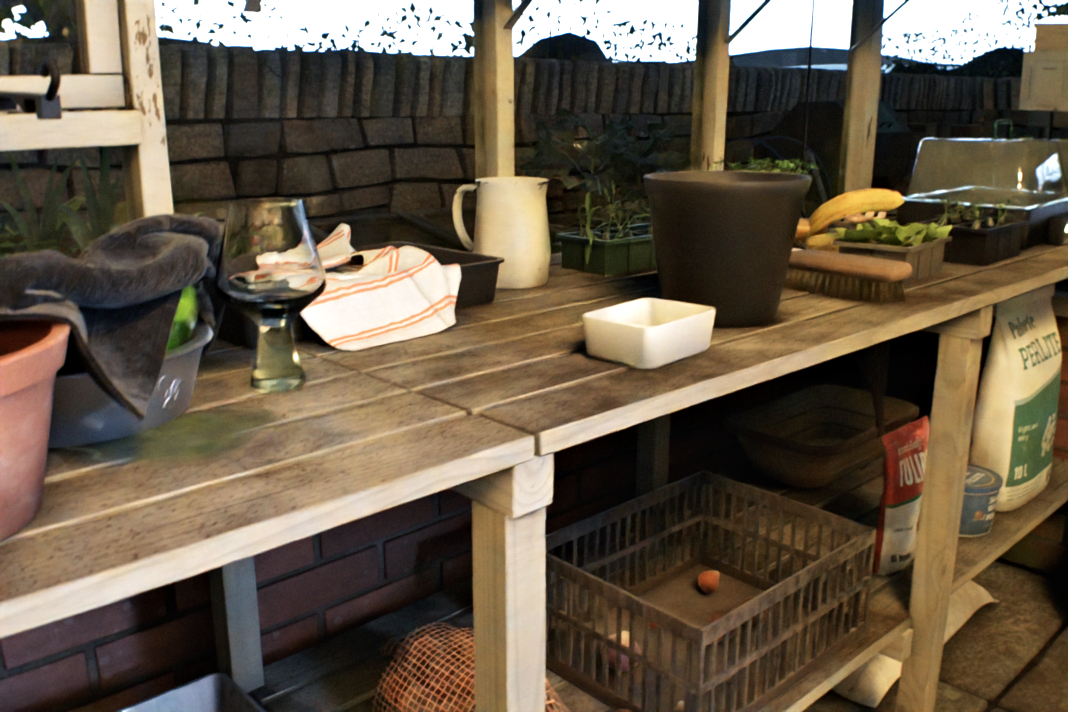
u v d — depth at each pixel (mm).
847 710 1703
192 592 1299
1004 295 1319
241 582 1217
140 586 535
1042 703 1698
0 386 512
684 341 934
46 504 607
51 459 685
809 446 1777
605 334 925
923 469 1550
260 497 619
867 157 2361
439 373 901
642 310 1018
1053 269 1457
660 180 1053
